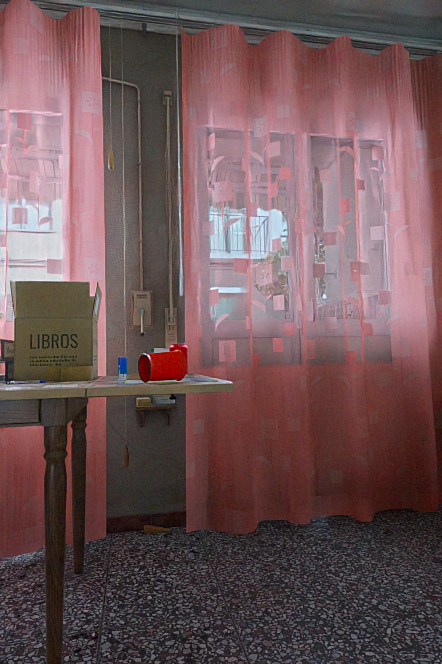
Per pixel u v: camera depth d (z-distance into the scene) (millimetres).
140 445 2204
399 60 2372
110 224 2249
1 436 1904
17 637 1357
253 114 2334
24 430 1907
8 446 1891
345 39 2311
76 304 1592
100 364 2021
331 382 2283
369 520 2158
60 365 1573
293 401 2130
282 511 2165
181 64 2378
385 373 2328
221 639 1320
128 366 2219
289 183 2475
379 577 1663
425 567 1734
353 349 2498
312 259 2471
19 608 1514
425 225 2470
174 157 2336
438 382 2413
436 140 2475
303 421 2134
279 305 2182
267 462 2205
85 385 1237
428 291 2448
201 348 2318
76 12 2103
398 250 2355
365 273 2357
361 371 2202
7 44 2067
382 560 1798
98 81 2102
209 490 2108
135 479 2189
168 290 2283
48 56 2128
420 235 2346
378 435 2302
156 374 1273
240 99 2200
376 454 2289
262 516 2179
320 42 2411
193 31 2382
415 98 2516
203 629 1370
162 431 2229
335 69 2335
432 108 2493
